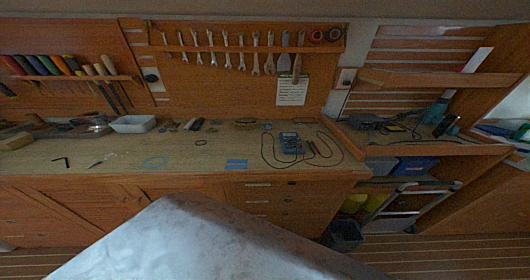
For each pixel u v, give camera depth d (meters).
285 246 0.302
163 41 0.698
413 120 0.976
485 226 1.071
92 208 0.724
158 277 0.250
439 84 0.653
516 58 0.654
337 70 0.815
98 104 0.877
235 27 0.674
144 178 0.530
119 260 0.269
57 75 0.739
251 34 0.692
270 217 0.833
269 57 0.743
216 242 0.295
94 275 0.251
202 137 0.770
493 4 0.557
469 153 0.681
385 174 0.960
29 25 0.647
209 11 0.618
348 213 1.280
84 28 0.659
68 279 0.247
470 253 1.040
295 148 0.639
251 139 0.756
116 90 0.830
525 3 0.550
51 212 0.724
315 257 0.292
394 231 1.119
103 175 0.513
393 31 0.708
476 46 0.759
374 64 0.796
